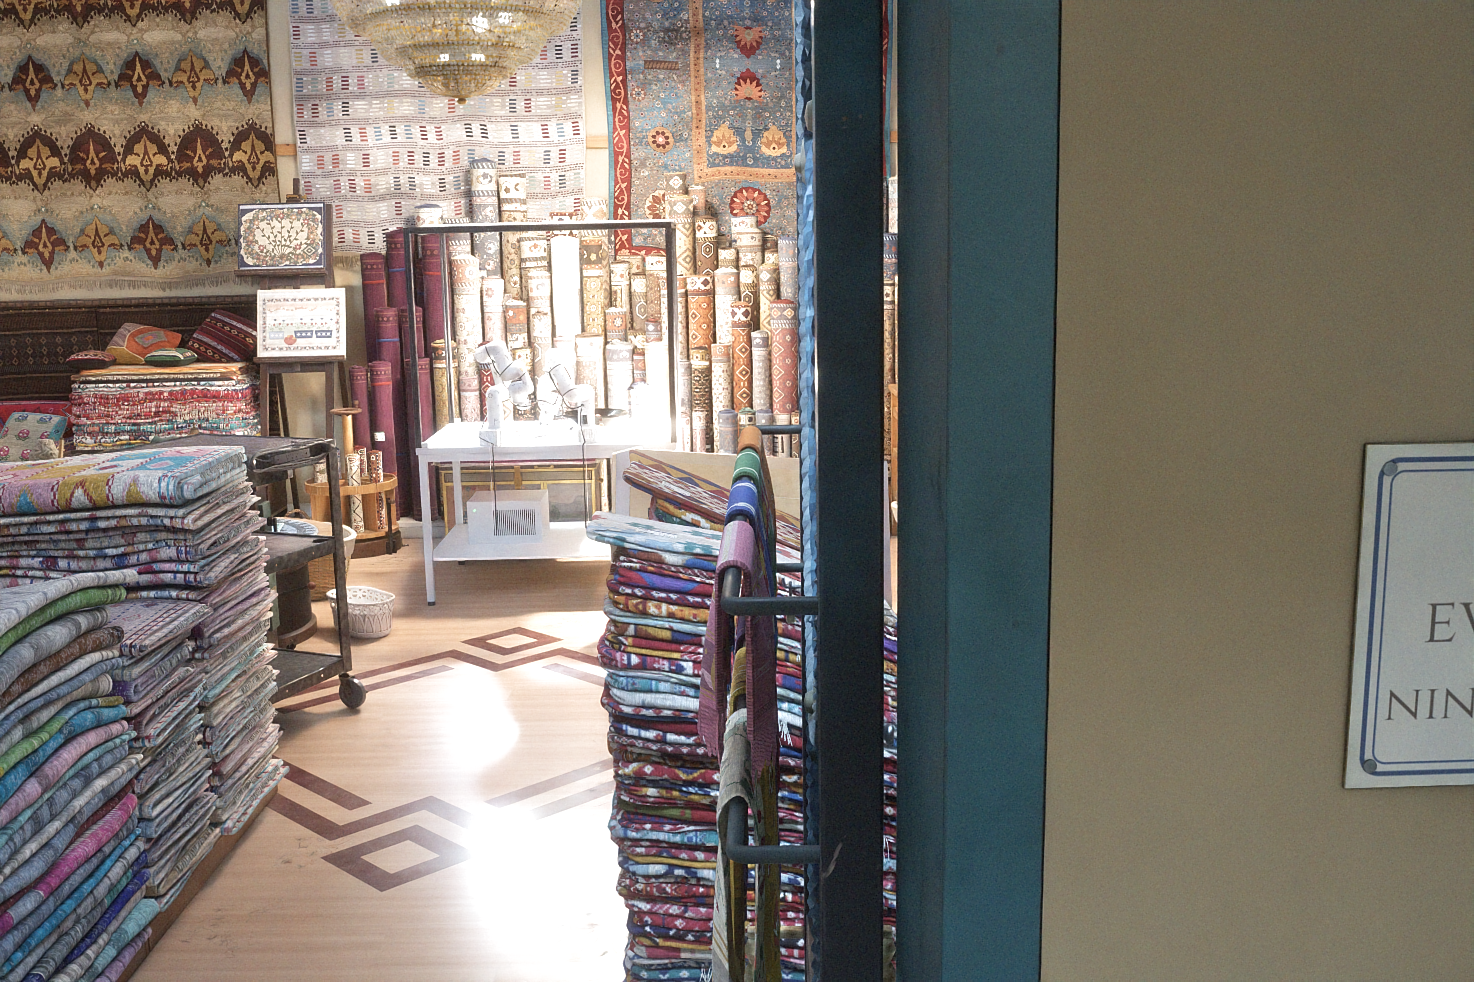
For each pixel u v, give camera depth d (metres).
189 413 8.876
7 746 2.978
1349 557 0.687
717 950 1.101
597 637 6.655
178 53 9.024
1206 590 0.689
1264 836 0.713
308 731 5.450
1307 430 0.676
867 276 0.867
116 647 3.619
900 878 0.903
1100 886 0.717
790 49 9.065
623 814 2.787
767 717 1.057
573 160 9.195
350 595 6.949
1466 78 0.646
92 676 3.320
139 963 3.684
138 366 9.068
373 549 8.411
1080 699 0.699
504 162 9.196
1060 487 0.680
